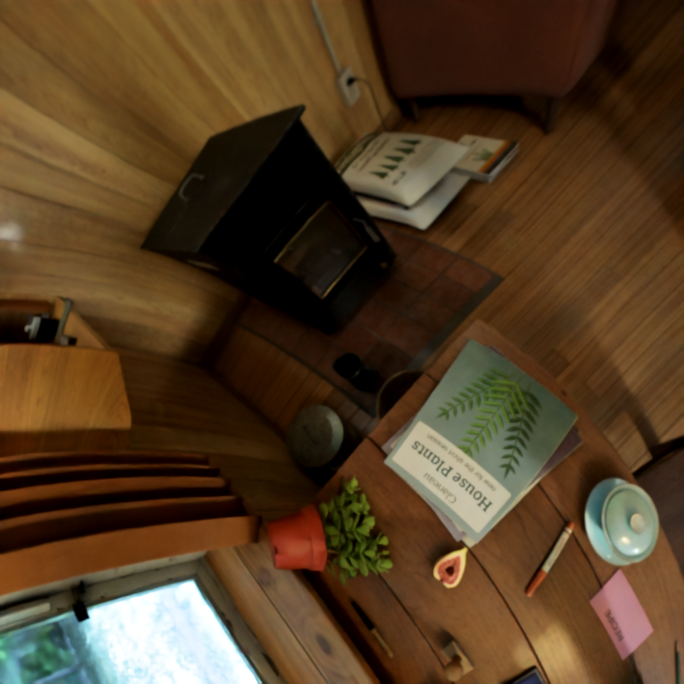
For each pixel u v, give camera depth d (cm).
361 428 108.3
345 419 111.2
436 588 44.7
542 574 31.1
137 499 44.7
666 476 18.5
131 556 38.2
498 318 51.8
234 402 129.0
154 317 101.2
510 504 31.9
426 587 45.8
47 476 35.0
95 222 37.2
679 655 14.2
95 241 46.1
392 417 40.5
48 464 37.0
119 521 39.6
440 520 41.1
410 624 49.5
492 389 27.4
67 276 55.5
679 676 14.0
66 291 62.3
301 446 102.6
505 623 37.9
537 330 43.7
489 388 27.6
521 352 22.0
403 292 69.0
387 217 45.1
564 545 28.5
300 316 88.4
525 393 24.2
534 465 27.6
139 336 107.4
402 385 76.5
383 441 43.0
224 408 115.4
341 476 50.2
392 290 71.1
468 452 33.7
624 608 22.4
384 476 45.0
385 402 81.2
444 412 33.8
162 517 45.0
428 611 46.6
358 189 35.5
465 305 56.8
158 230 43.7
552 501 28.2
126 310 89.4
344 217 37.4
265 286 63.8
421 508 42.6
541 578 31.3
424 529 43.4
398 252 57.8
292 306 75.9
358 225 40.8
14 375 29.4
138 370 98.0
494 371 25.9
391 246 57.5
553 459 25.4
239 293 108.1
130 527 41.1
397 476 43.6
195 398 106.3
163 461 52.9
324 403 114.5
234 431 103.6
